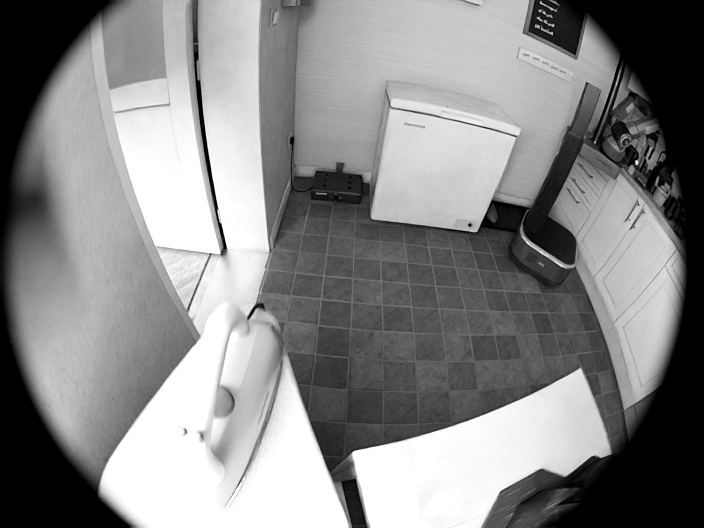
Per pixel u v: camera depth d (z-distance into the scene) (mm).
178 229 1599
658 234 1027
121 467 264
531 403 412
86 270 340
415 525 282
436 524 281
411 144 1580
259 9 829
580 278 1854
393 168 1699
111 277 408
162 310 597
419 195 1820
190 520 240
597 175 1609
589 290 1734
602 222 1582
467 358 1394
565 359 1382
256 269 1664
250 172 1371
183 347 706
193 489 275
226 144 1263
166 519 230
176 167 1299
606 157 1086
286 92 1588
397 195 1832
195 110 1104
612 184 1450
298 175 2317
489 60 1550
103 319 384
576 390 421
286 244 1820
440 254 1880
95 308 363
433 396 1252
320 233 1910
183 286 1535
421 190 1793
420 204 1868
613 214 1462
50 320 255
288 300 1552
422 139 1552
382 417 1177
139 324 500
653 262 1069
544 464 329
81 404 295
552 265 1629
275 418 369
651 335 1005
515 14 1260
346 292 1623
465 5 1298
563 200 2065
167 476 278
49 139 221
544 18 1203
